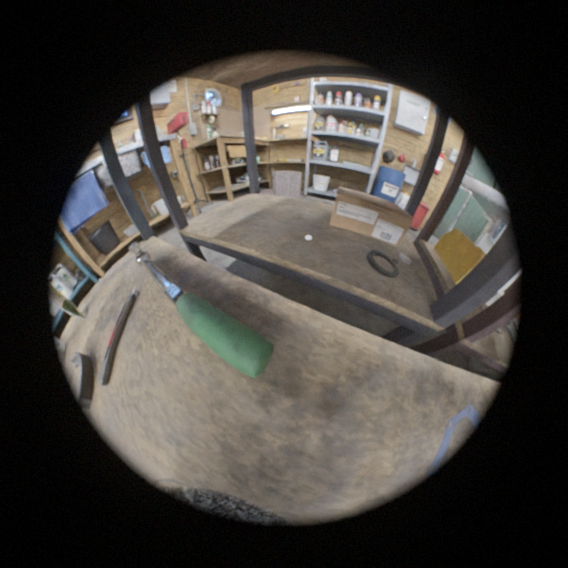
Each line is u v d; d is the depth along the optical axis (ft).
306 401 0.260
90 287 1.674
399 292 0.609
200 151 3.330
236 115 3.314
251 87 0.558
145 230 0.816
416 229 3.504
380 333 1.300
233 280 0.515
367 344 0.349
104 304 0.392
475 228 2.062
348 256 0.796
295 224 1.076
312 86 1.399
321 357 0.334
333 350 0.345
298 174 4.114
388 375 0.280
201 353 0.328
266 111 3.104
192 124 2.240
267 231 0.987
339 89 1.389
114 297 0.433
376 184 3.496
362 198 0.821
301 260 0.755
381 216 0.833
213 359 0.321
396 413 0.203
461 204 2.090
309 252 0.808
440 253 0.939
